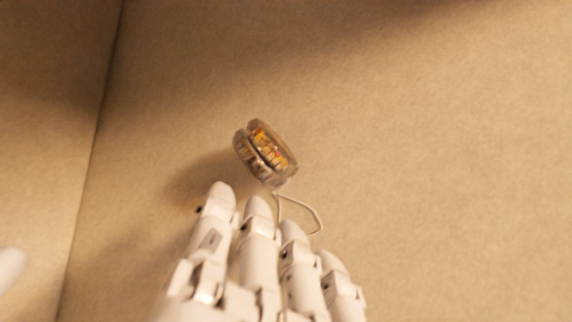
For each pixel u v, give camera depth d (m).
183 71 0.250
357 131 0.196
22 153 0.217
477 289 0.160
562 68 0.167
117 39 0.282
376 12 0.207
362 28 0.208
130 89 0.264
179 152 0.236
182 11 0.263
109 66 0.276
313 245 0.191
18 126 0.214
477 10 0.187
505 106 0.172
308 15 0.223
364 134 0.194
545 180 0.160
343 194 0.191
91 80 0.260
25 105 0.218
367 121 0.195
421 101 0.187
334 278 0.142
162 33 0.265
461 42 0.186
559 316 0.148
